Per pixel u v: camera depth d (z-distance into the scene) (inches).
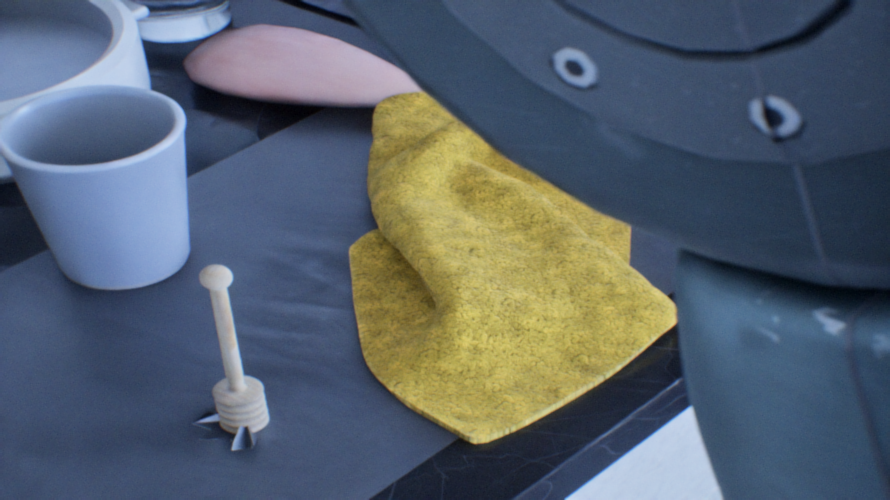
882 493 7.27
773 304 7.05
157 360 33.10
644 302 33.16
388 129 38.23
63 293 34.89
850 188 6.30
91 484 30.44
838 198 6.36
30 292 34.95
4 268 35.69
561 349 32.50
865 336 6.80
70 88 34.30
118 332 33.83
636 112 6.65
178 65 42.06
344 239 36.03
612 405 31.67
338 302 34.34
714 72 6.25
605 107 6.75
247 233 36.32
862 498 7.38
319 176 37.93
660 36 6.31
